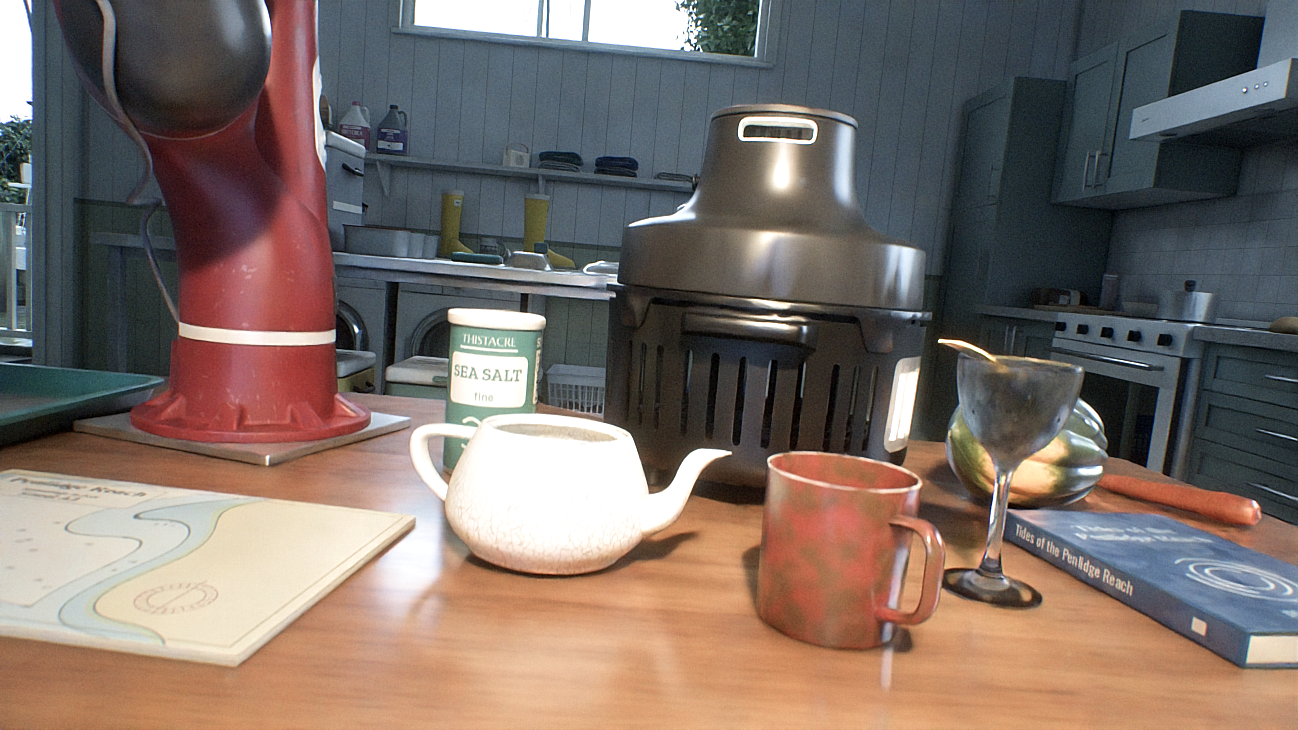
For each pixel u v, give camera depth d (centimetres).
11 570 41.8
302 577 44.2
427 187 452.4
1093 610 51.1
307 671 35.6
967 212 431.5
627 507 48.4
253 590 42.0
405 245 456.1
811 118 68.4
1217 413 238.1
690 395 65.1
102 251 454.5
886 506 41.2
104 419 73.9
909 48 446.7
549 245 457.1
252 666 35.6
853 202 71.3
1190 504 77.8
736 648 41.5
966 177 438.8
